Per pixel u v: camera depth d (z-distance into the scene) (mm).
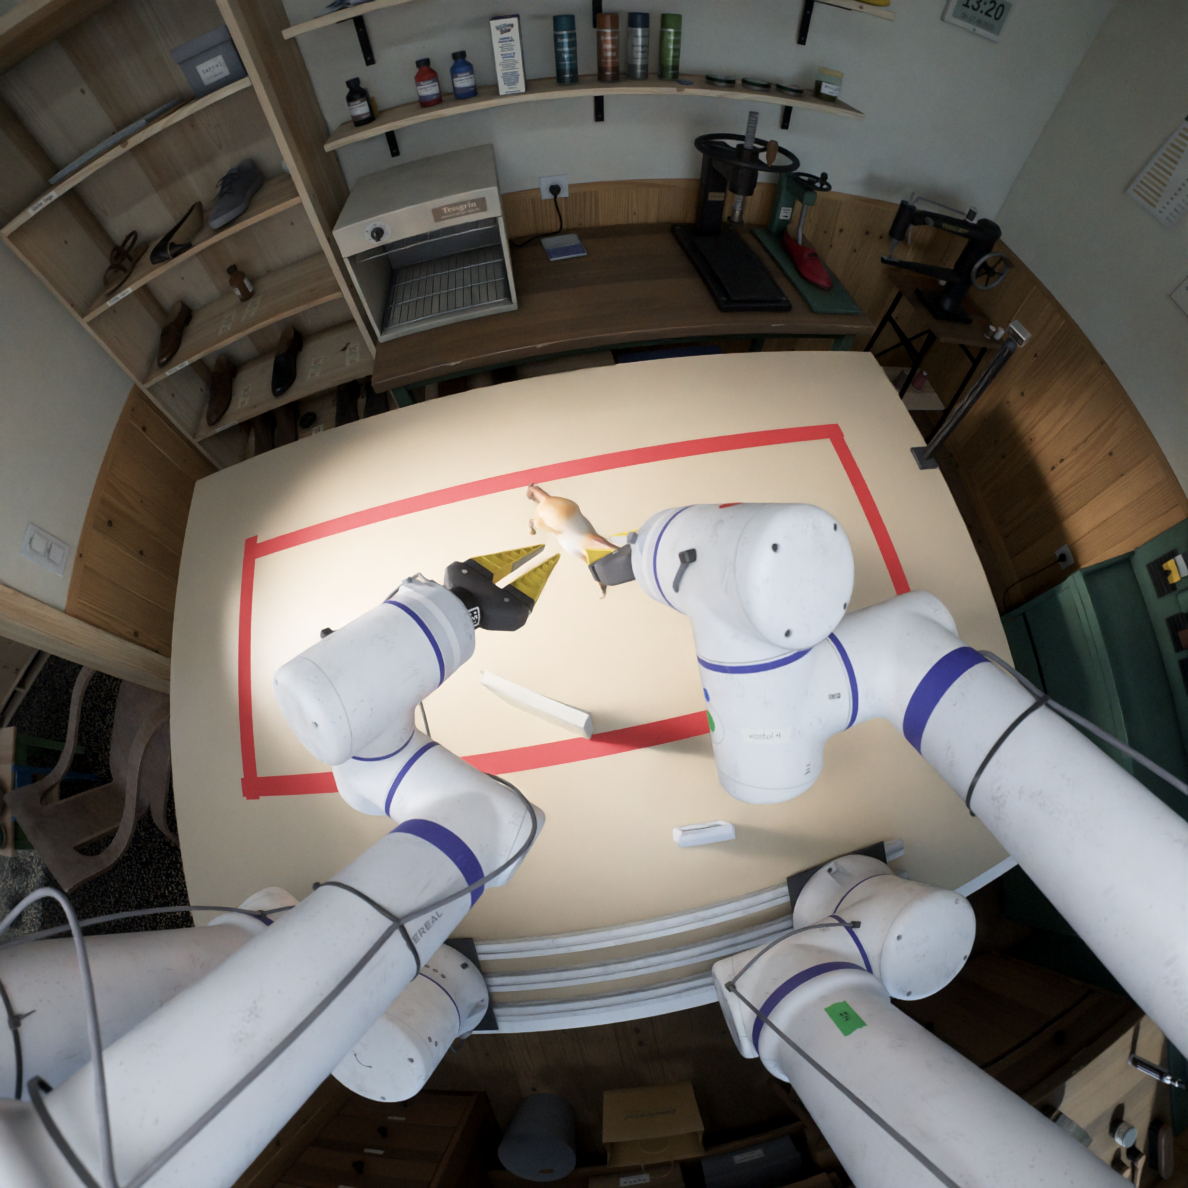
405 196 818
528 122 928
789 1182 745
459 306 1152
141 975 198
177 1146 72
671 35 633
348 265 887
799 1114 907
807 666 370
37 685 1713
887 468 1013
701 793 800
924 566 930
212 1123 95
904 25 584
